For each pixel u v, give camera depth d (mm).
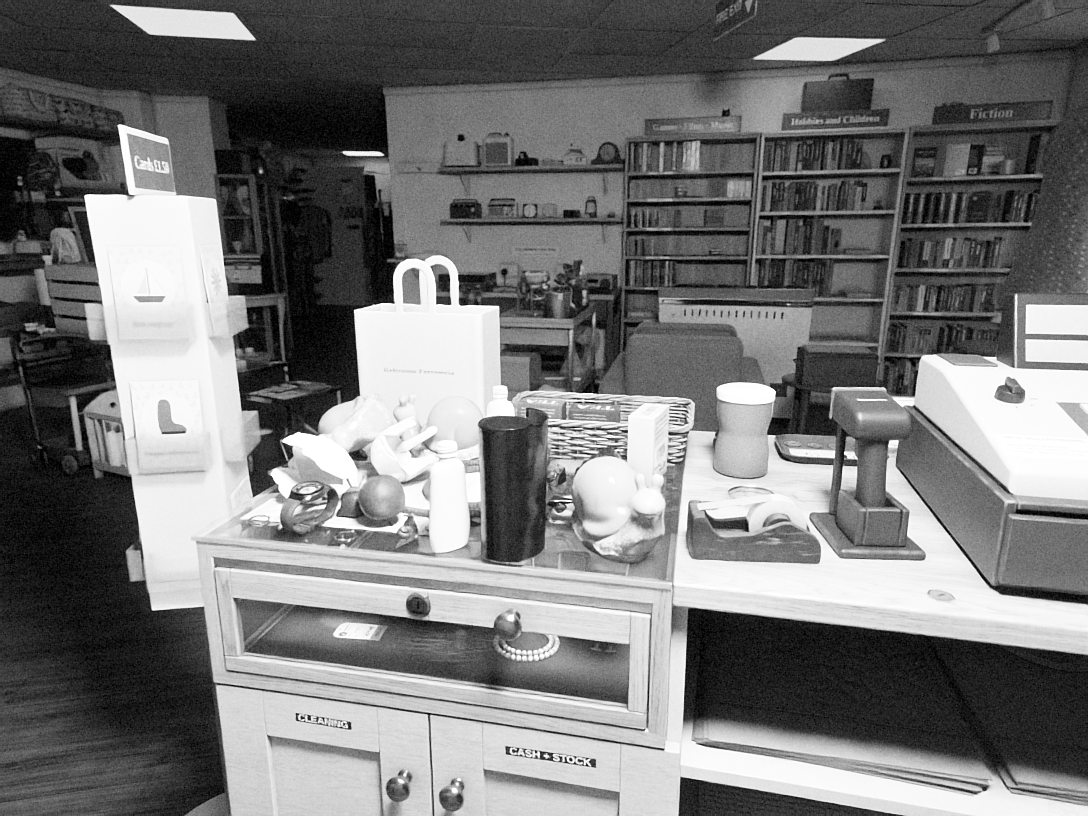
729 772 882
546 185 5544
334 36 4104
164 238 1161
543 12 3622
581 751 888
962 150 4684
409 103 5618
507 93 5438
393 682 920
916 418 1078
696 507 872
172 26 3935
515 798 938
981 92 4790
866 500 878
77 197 5682
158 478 1257
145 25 3926
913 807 839
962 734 923
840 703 980
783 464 1190
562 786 917
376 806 993
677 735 875
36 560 2904
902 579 812
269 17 3752
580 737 884
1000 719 952
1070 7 3739
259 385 5943
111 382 3890
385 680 922
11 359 5219
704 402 3238
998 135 4798
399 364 1316
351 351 7485
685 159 5006
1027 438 825
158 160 1225
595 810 915
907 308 4956
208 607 958
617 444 1182
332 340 8178
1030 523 746
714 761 899
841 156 4826
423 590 877
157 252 1163
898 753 891
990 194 4678
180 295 1181
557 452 1218
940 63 4788
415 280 5971
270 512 1000
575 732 881
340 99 6213
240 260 6163
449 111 5566
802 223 5093
